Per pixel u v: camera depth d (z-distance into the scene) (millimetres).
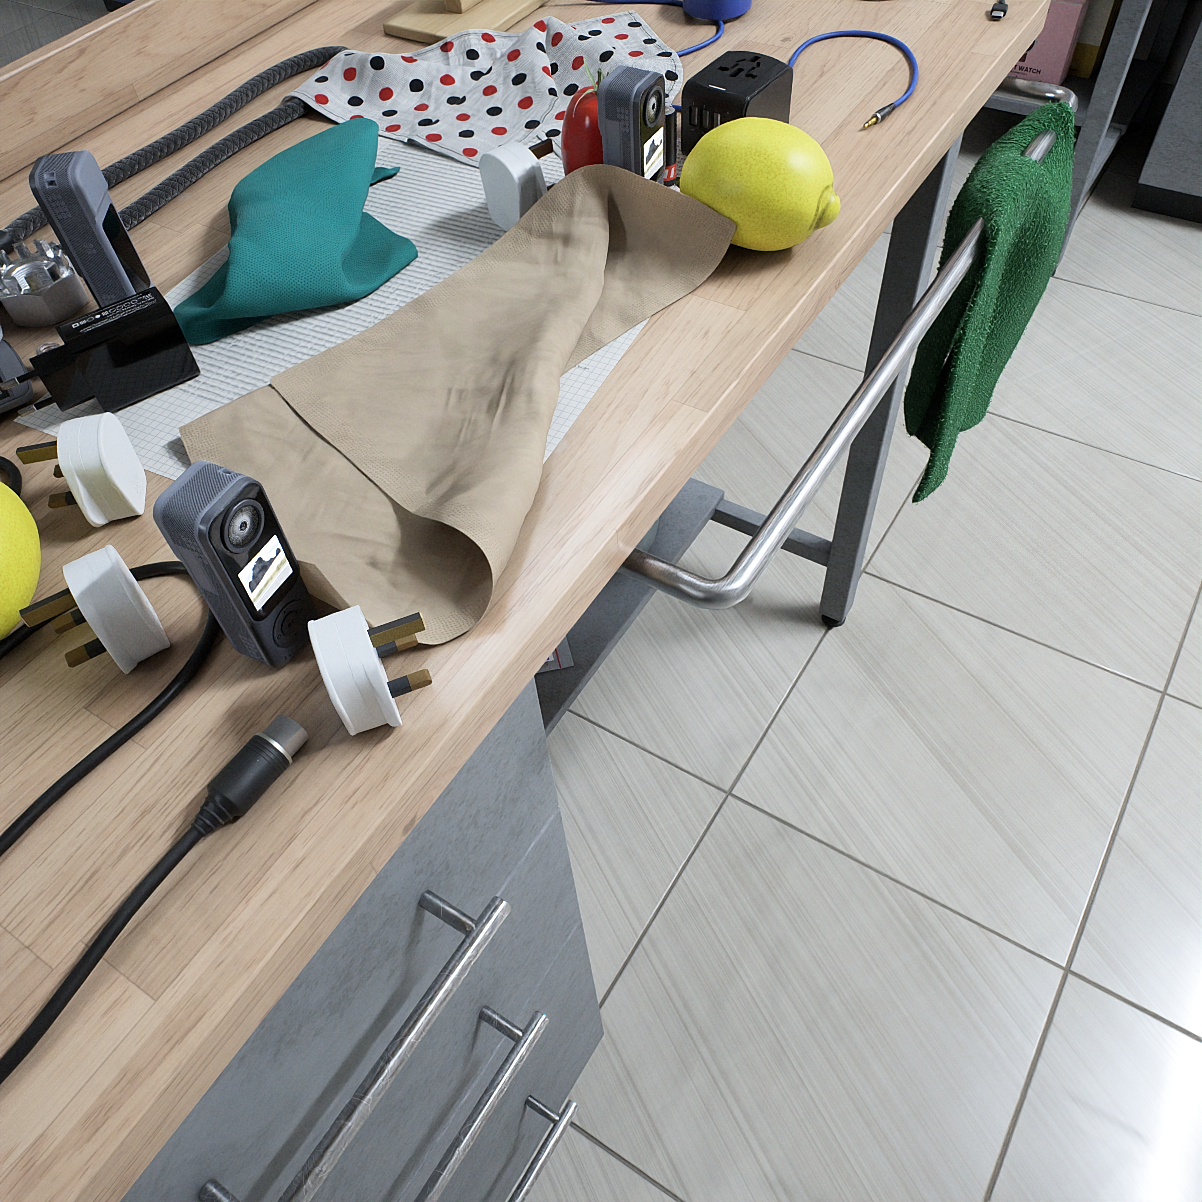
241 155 739
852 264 642
